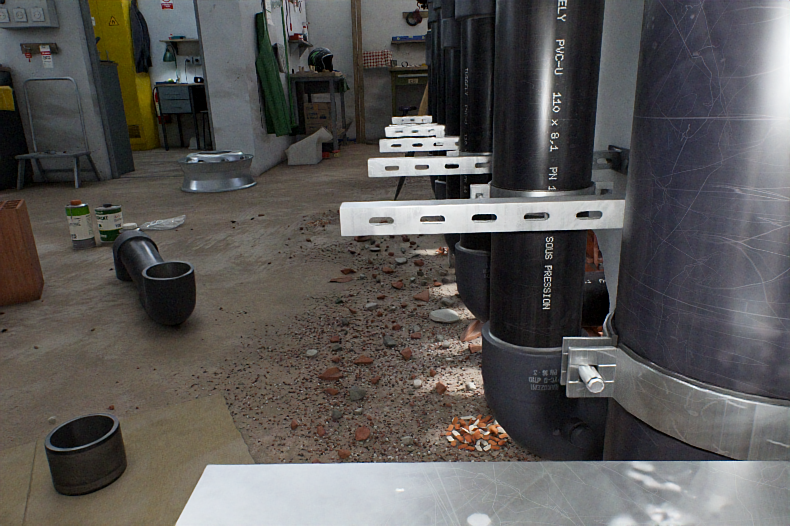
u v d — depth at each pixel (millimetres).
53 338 1532
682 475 171
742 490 165
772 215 196
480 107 974
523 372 656
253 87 4401
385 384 1224
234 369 1318
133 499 901
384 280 1895
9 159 4226
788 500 160
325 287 1848
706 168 206
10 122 4249
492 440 1019
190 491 913
